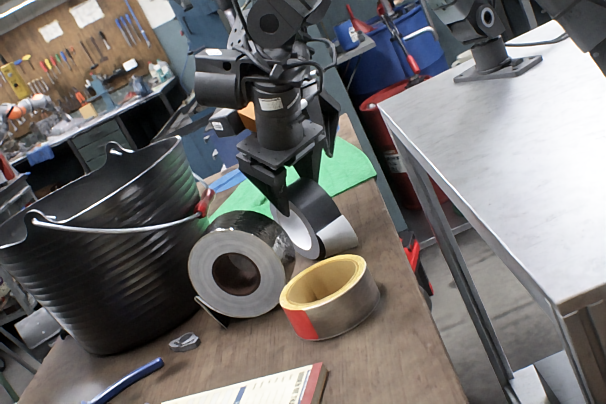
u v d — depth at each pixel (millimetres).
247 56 829
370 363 674
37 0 7160
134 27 7231
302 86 971
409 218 3368
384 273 835
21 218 1099
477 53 1312
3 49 7289
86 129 6574
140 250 915
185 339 922
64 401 923
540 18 4049
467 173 939
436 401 579
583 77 1080
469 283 1674
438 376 608
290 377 695
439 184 1070
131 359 948
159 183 930
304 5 764
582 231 671
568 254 645
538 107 1049
